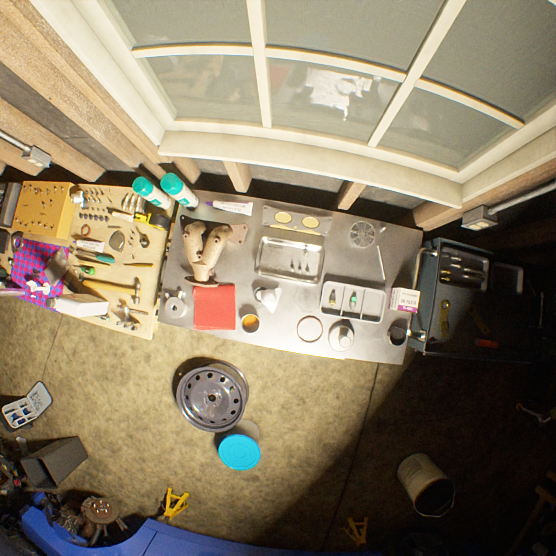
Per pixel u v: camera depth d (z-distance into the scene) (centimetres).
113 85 42.0
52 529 98.5
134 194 108.1
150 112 58.5
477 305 100.2
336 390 182.2
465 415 180.1
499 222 93.9
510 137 41.3
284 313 99.5
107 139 67.4
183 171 92.3
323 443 180.1
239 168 84.0
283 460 179.5
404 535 151.7
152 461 179.2
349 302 97.9
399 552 133.2
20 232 106.6
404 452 179.1
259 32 33.2
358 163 67.5
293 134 63.8
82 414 181.0
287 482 178.4
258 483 178.4
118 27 31.2
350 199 90.6
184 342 184.2
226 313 98.8
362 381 182.4
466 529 172.7
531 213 76.3
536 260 112.0
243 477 178.7
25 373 182.5
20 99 51.2
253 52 38.0
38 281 106.3
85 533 142.4
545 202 65.0
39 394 180.7
